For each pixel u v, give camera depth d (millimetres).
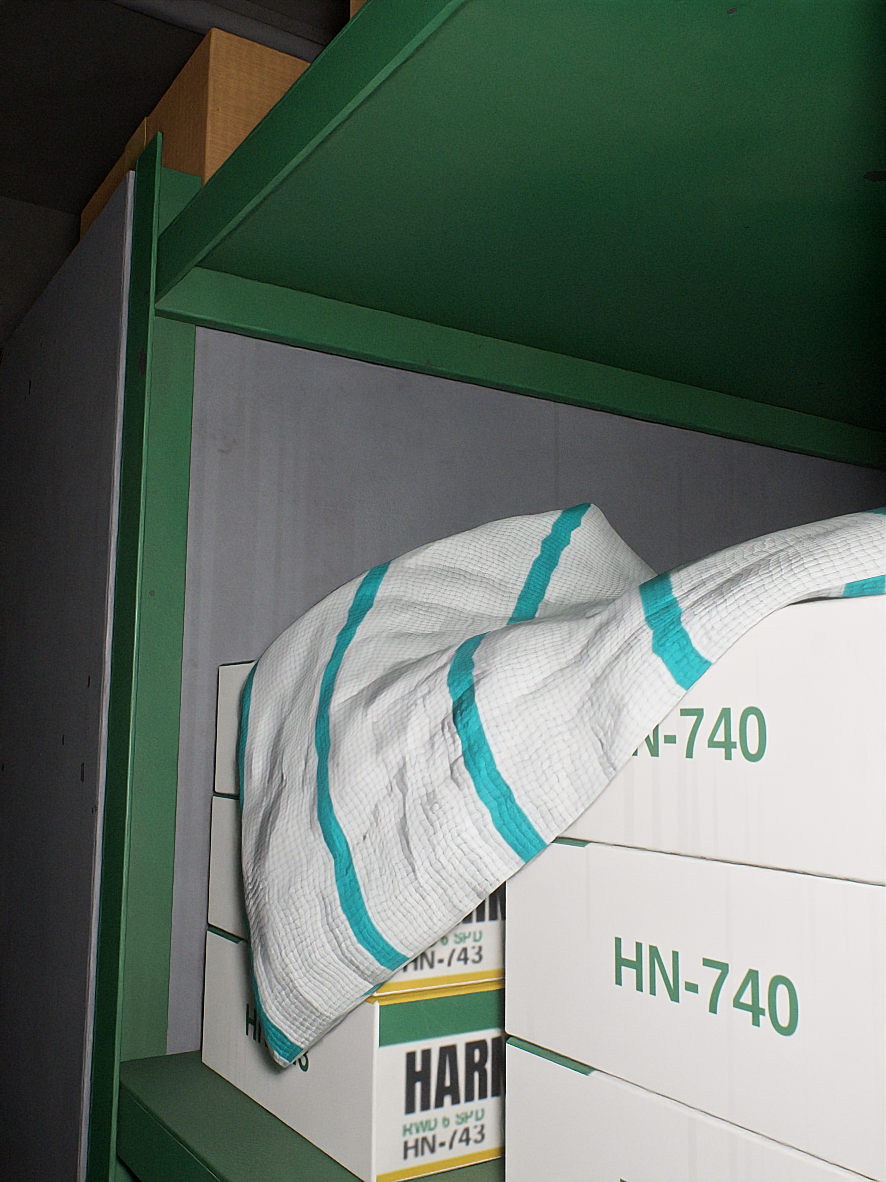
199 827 545
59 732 594
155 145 522
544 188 465
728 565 283
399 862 310
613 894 295
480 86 391
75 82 2337
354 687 365
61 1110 534
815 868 239
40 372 705
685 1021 270
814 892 242
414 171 452
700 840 269
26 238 2868
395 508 624
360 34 352
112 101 2407
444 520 641
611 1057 291
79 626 576
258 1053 445
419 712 324
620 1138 285
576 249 523
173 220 503
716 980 263
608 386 684
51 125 2506
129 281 553
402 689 341
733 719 263
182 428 546
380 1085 368
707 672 271
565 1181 301
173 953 532
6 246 2839
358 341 590
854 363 680
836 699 238
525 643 316
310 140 379
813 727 242
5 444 786
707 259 533
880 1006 226
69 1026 530
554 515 469
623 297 580
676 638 264
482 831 290
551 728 287
